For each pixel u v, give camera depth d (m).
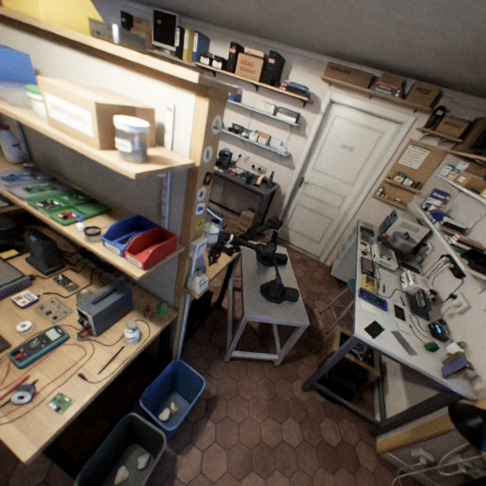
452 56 1.402
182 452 1.303
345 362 1.772
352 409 1.624
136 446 1.267
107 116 0.520
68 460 0.898
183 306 1.182
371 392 1.934
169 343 1.382
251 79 2.470
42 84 0.528
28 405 0.718
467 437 0.957
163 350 1.314
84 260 1.208
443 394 1.246
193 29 2.755
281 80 2.368
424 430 1.315
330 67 2.189
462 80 1.739
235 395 1.624
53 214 0.821
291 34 2.040
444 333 1.408
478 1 0.876
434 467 1.276
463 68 1.520
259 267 1.843
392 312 1.508
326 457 1.474
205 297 1.909
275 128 2.862
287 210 3.410
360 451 1.555
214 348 1.863
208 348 1.849
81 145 0.540
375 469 1.498
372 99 2.328
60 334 0.880
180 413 1.444
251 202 3.502
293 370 1.900
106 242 0.744
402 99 2.060
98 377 0.829
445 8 0.981
